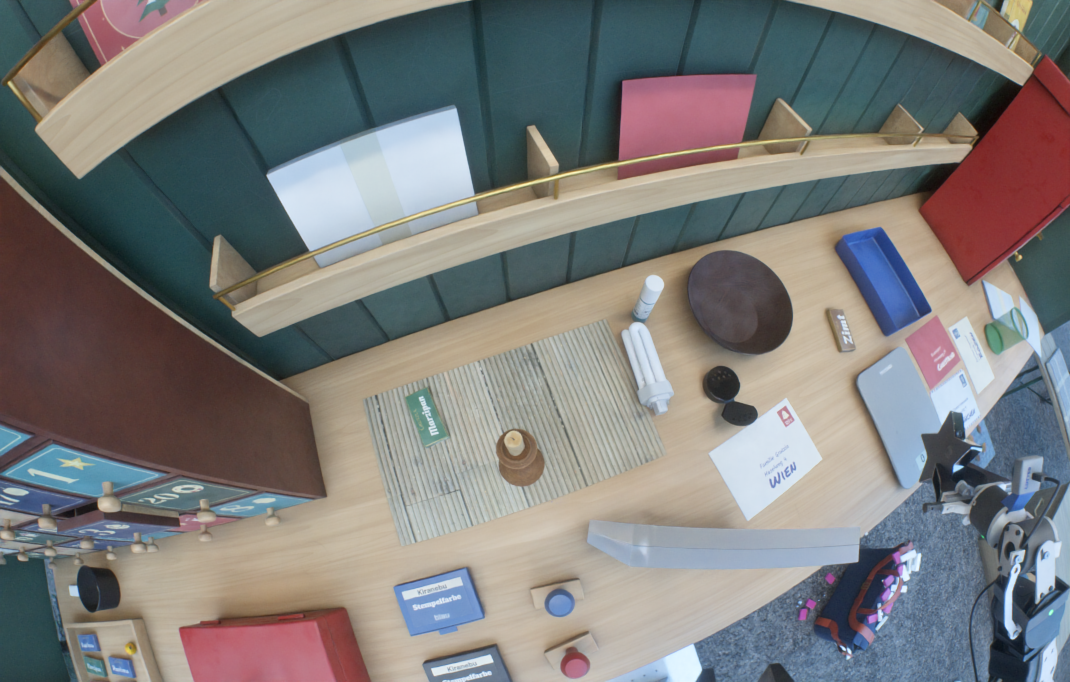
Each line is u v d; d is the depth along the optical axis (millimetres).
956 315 620
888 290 634
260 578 463
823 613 1151
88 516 239
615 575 477
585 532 500
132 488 249
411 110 286
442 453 538
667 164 402
